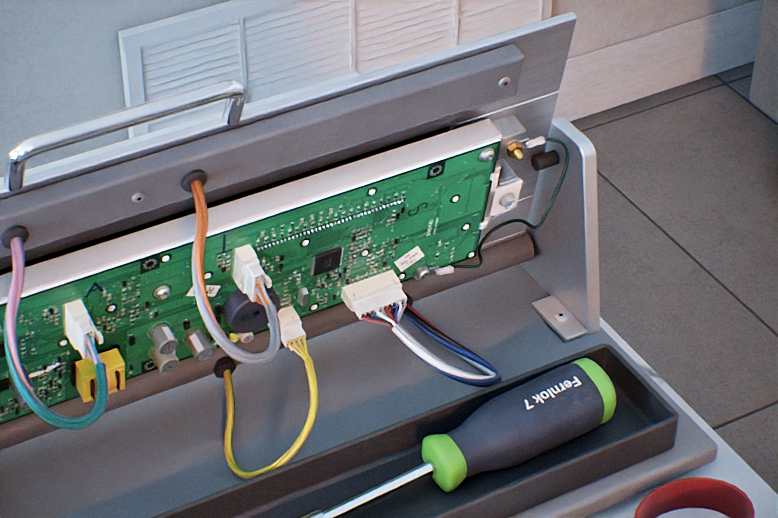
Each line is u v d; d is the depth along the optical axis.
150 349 0.860
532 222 0.988
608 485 0.885
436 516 0.839
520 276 1.009
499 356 0.957
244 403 0.929
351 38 2.477
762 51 2.487
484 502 0.850
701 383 2.328
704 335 2.400
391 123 0.843
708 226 2.581
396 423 0.886
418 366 0.951
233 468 0.885
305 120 0.814
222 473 0.891
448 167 0.872
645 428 0.884
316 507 0.869
